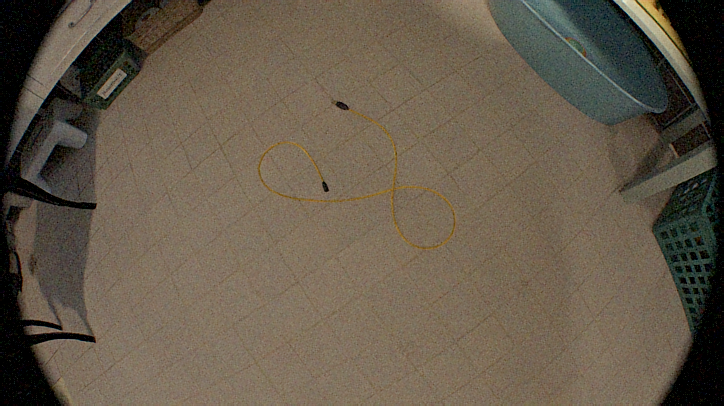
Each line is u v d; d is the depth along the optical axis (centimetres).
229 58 83.8
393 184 69.3
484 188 67.9
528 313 61.1
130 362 68.1
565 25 73.9
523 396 56.9
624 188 61.0
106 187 80.7
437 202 68.5
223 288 69.7
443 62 75.5
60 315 74.3
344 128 74.3
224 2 91.0
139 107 85.4
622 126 66.6
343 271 67.7
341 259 68.2
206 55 85.6
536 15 54.5
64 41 50.5
